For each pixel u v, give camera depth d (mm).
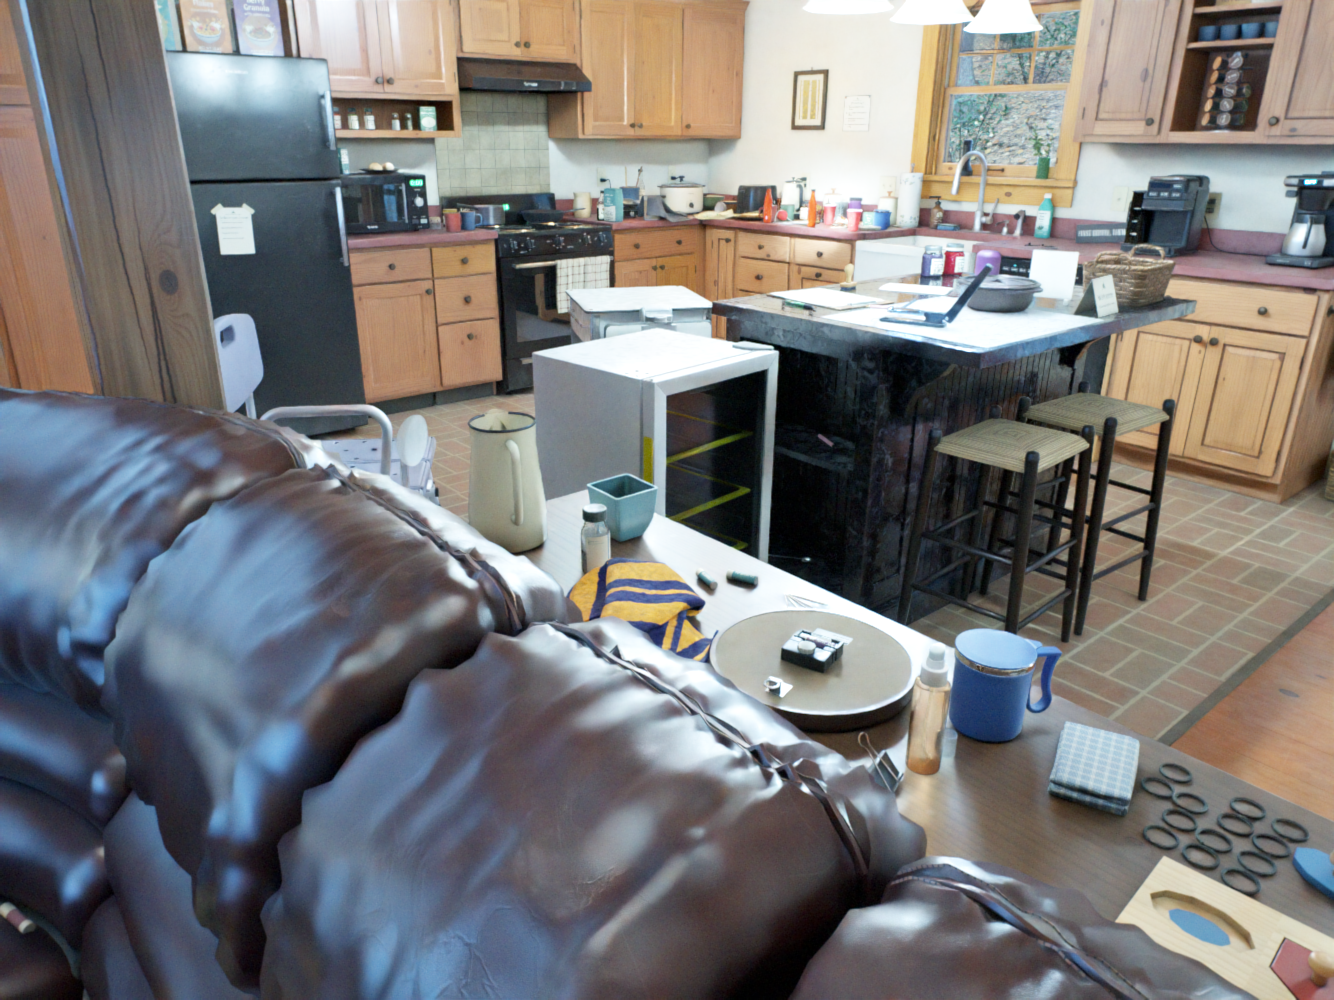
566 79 5183
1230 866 875
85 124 1367
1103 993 422
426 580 821
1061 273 2772
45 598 1119
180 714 831
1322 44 3538
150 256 1468
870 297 2896
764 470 2610
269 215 4093
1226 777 997
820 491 3004
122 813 1050
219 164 3910
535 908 516
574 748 597
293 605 826
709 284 5996
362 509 963
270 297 4192
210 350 1563
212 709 793
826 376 2878
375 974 553
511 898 528
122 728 1004
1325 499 3883
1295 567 3272
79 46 1336
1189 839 909
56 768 1164
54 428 1268
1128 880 858
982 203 5002
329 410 2012
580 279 5306
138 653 922
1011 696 1025
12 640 1167
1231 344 3753
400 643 764
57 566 1120
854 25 5437
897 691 1101
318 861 619
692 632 1258
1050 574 2748
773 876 518
